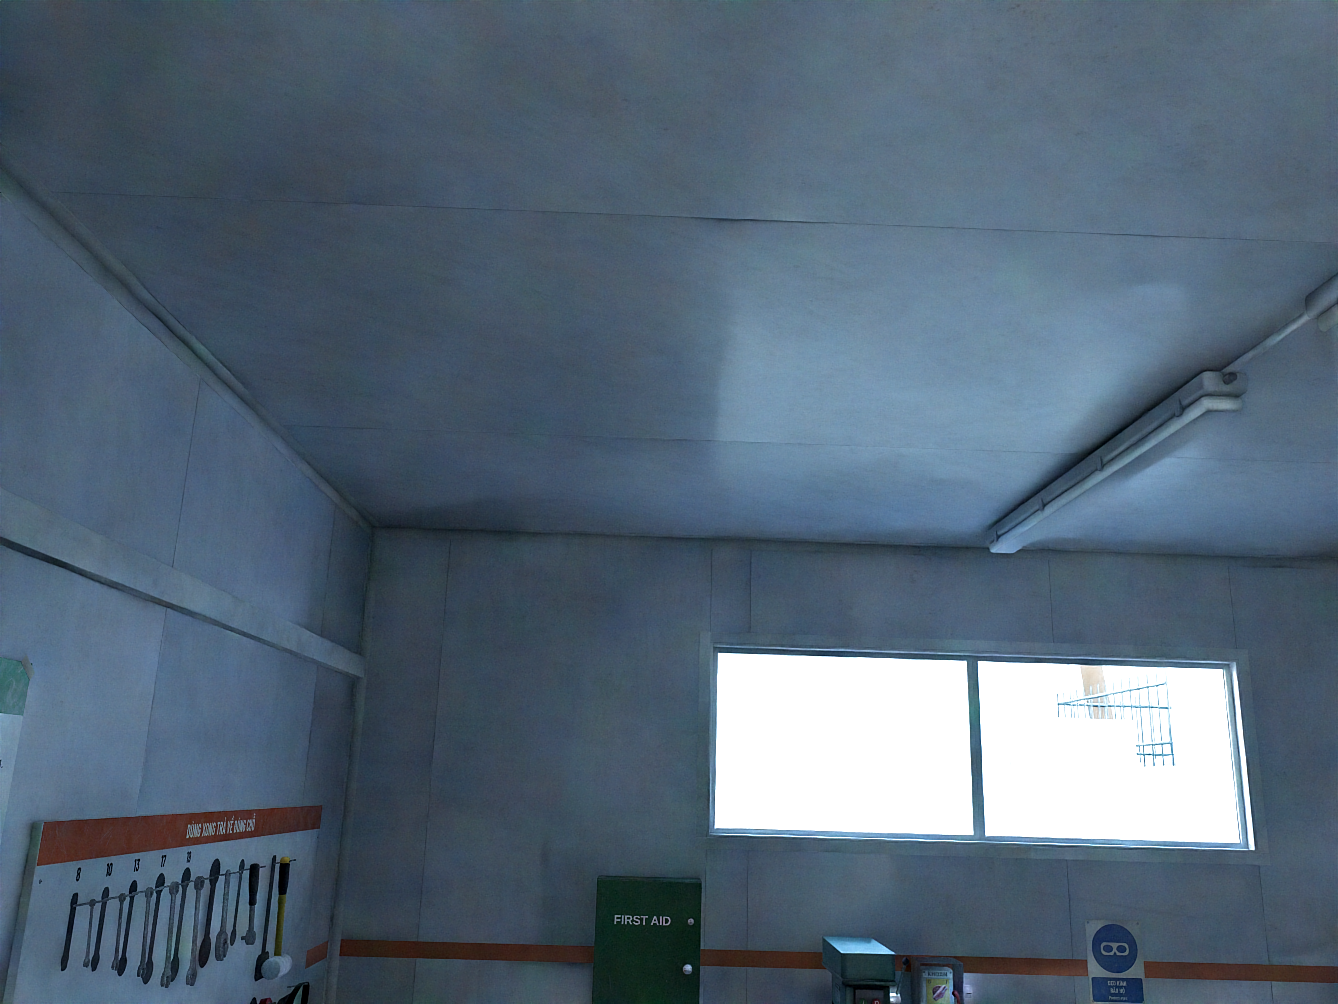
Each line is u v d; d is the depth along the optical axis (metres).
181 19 1.374
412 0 1.328
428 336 2.334
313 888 3.456
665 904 3.660
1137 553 4.169
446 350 2.408
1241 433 2.791
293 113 1.562
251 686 2.904
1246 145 1.570
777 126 1.559
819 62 1.419
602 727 3.951
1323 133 1.537
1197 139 1.560
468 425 2.911
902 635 4.066
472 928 3.767
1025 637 4.077
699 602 4.077
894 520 3.787
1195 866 3.884
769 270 1.992
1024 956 3.792
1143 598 4.127
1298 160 1.603
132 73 1.484
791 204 1.765
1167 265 1.929
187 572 2.475
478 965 3.737
